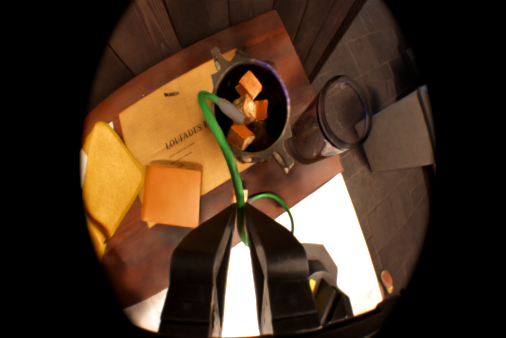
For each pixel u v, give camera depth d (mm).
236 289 461
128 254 290
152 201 287
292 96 365
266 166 341
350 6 525
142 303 422
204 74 342
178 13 280
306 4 430
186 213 294
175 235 306
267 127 284
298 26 503
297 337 52
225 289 94
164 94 322
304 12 460
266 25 378
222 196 325
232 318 450
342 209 523
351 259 509
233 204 132
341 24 610
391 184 1348
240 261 471
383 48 1514
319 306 370
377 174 1340
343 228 517
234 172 122
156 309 426
